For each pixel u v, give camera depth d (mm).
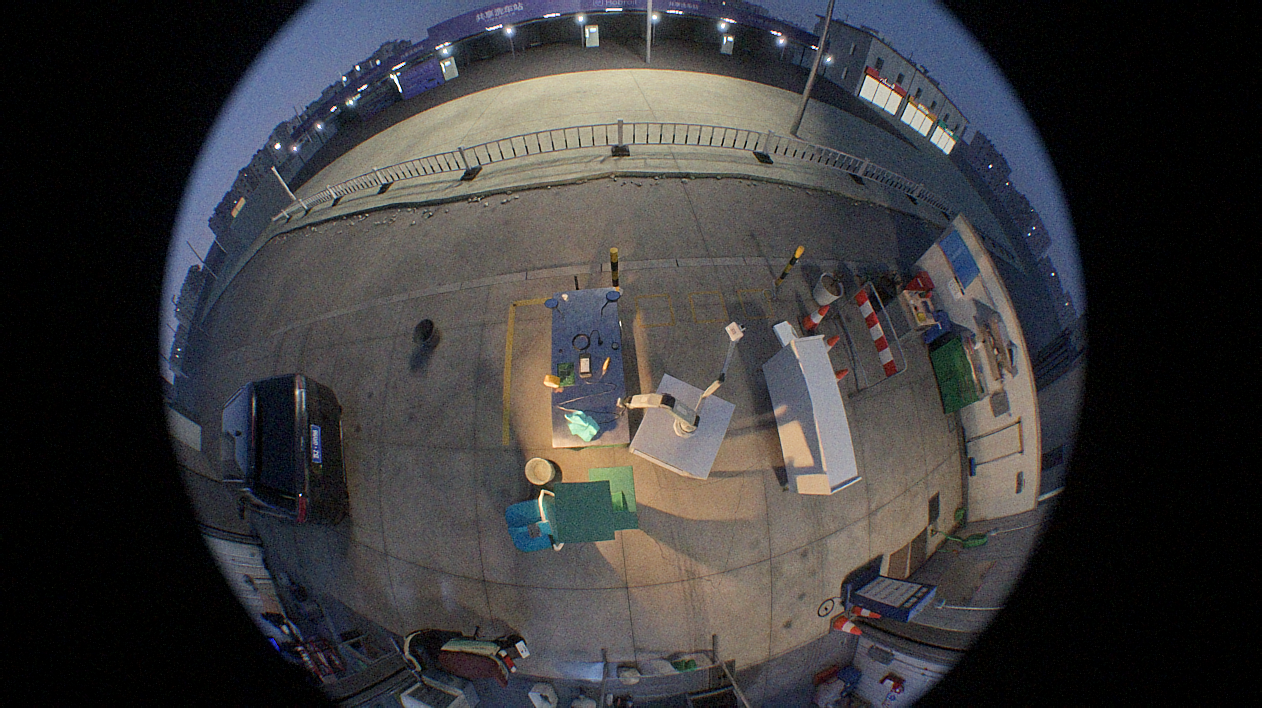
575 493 1379
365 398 2879
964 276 2227
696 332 3257
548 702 1252
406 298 3535
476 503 2454
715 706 1158
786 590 1970
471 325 3321
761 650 1621
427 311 3426
